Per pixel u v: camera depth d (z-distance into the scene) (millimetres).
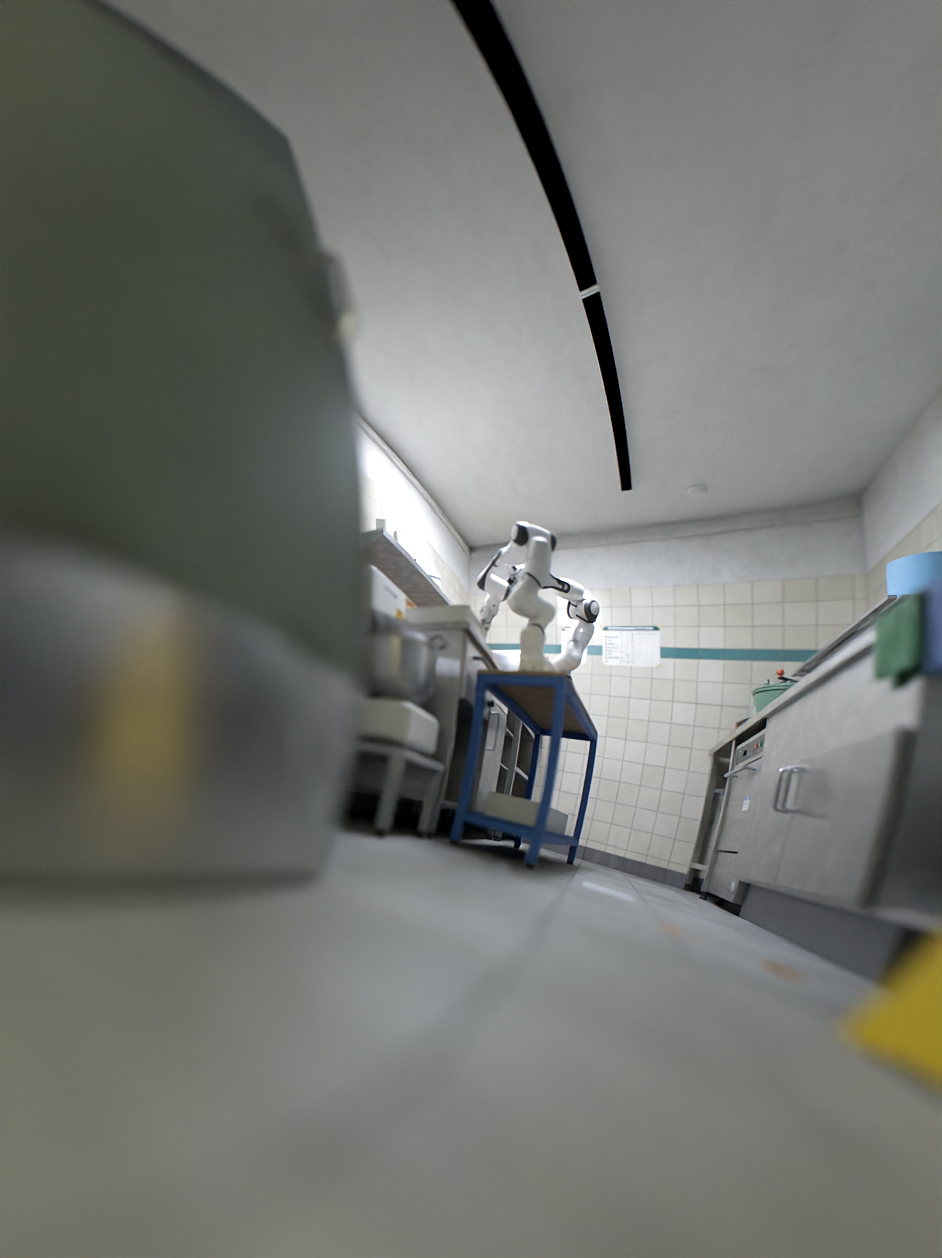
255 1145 128
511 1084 115
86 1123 146
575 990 182
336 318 418
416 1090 138
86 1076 175
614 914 378
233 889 480
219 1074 177
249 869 470
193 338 341
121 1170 121
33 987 248
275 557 415
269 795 461
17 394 301
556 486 1140
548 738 1714
